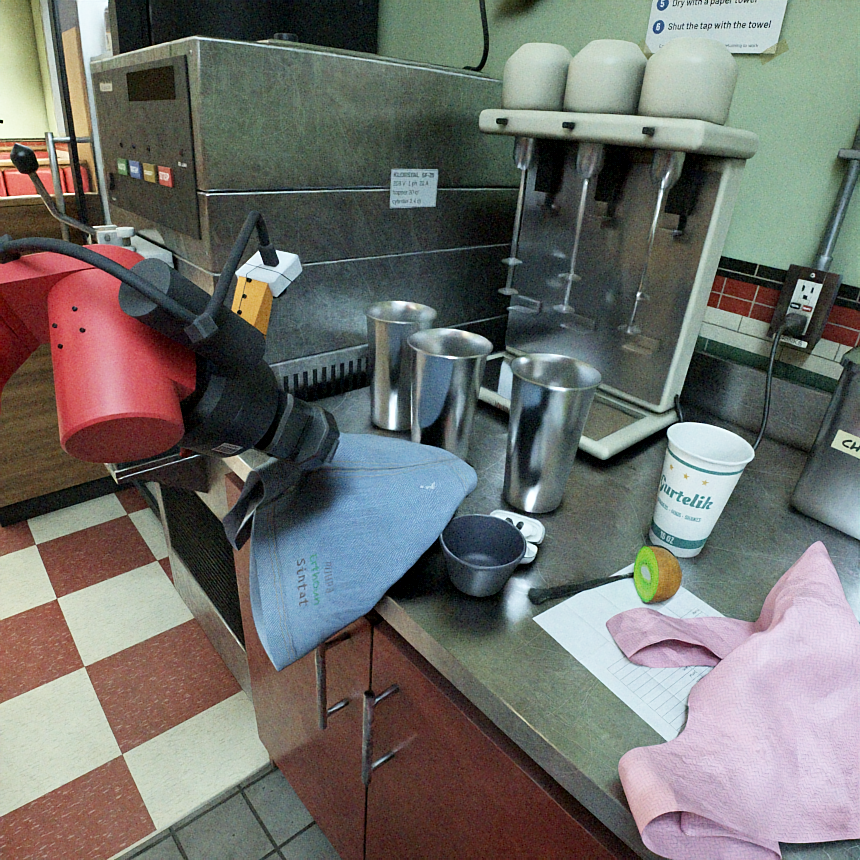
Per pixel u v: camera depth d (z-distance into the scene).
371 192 0.873
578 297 0.930
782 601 0.461
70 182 2.975
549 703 0.453
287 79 0.719
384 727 0.669
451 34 1.201
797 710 0.420
